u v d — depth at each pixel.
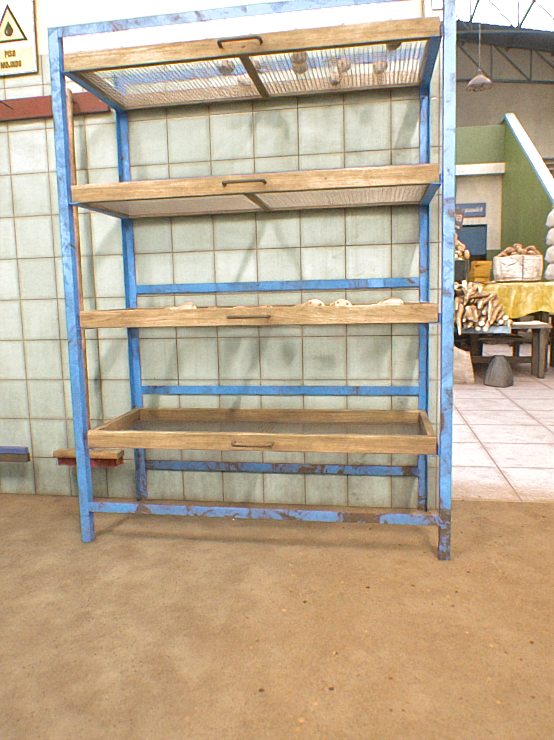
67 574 1.554
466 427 3.120
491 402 3.796
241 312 1.594
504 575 1.489
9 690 1.090
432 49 1.494
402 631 1.255
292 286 1.933
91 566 1.598
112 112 1.964
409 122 1.813
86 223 2.030
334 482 2.003
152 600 1.411
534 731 0.955
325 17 1.813
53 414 2.147
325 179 1.512
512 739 0.940
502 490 2.124
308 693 1.066
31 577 1.540
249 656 1.181
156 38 1.908
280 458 2.023
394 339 1.907
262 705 1.037
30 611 1.370
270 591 1.441
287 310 1.572
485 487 2.162
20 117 1.998
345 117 1.842
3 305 2.124
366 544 1.698
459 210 5.068
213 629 1.281
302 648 1.204
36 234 2.067
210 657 1.181
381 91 1.815
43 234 2.062
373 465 1.972
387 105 1.817
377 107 1.823
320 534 1.778
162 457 2.096
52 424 2.153
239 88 1.782
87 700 1.059
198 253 1.978
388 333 1.907
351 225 1.883
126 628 1.292
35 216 2.059
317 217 1.897
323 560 1.603
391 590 1.431
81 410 1.705
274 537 1.764
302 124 1.867
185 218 1.970
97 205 1.741
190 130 1.929
